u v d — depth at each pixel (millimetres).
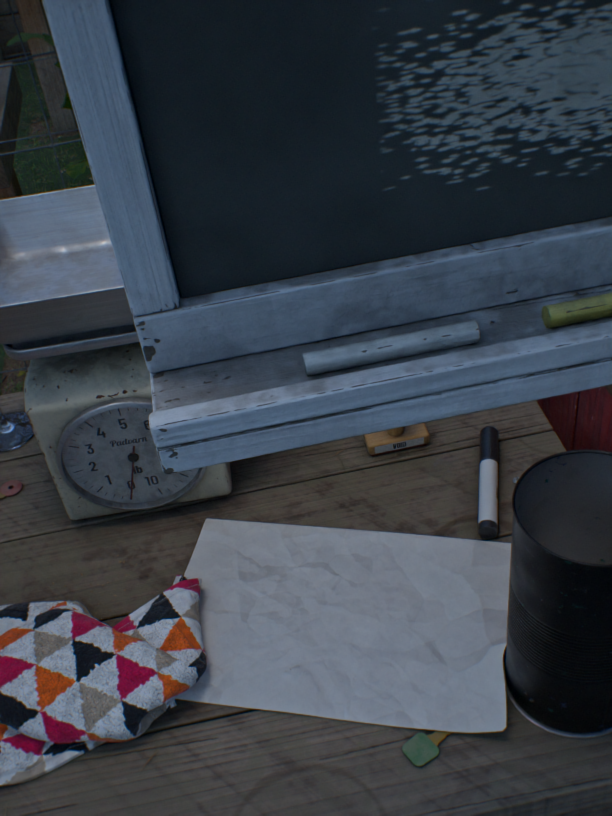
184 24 313
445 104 345
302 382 361
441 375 359
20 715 707
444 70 338
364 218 372
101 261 867
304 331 394
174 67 321
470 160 362
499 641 739
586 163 373
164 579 841
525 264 391
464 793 660
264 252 374
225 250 370
